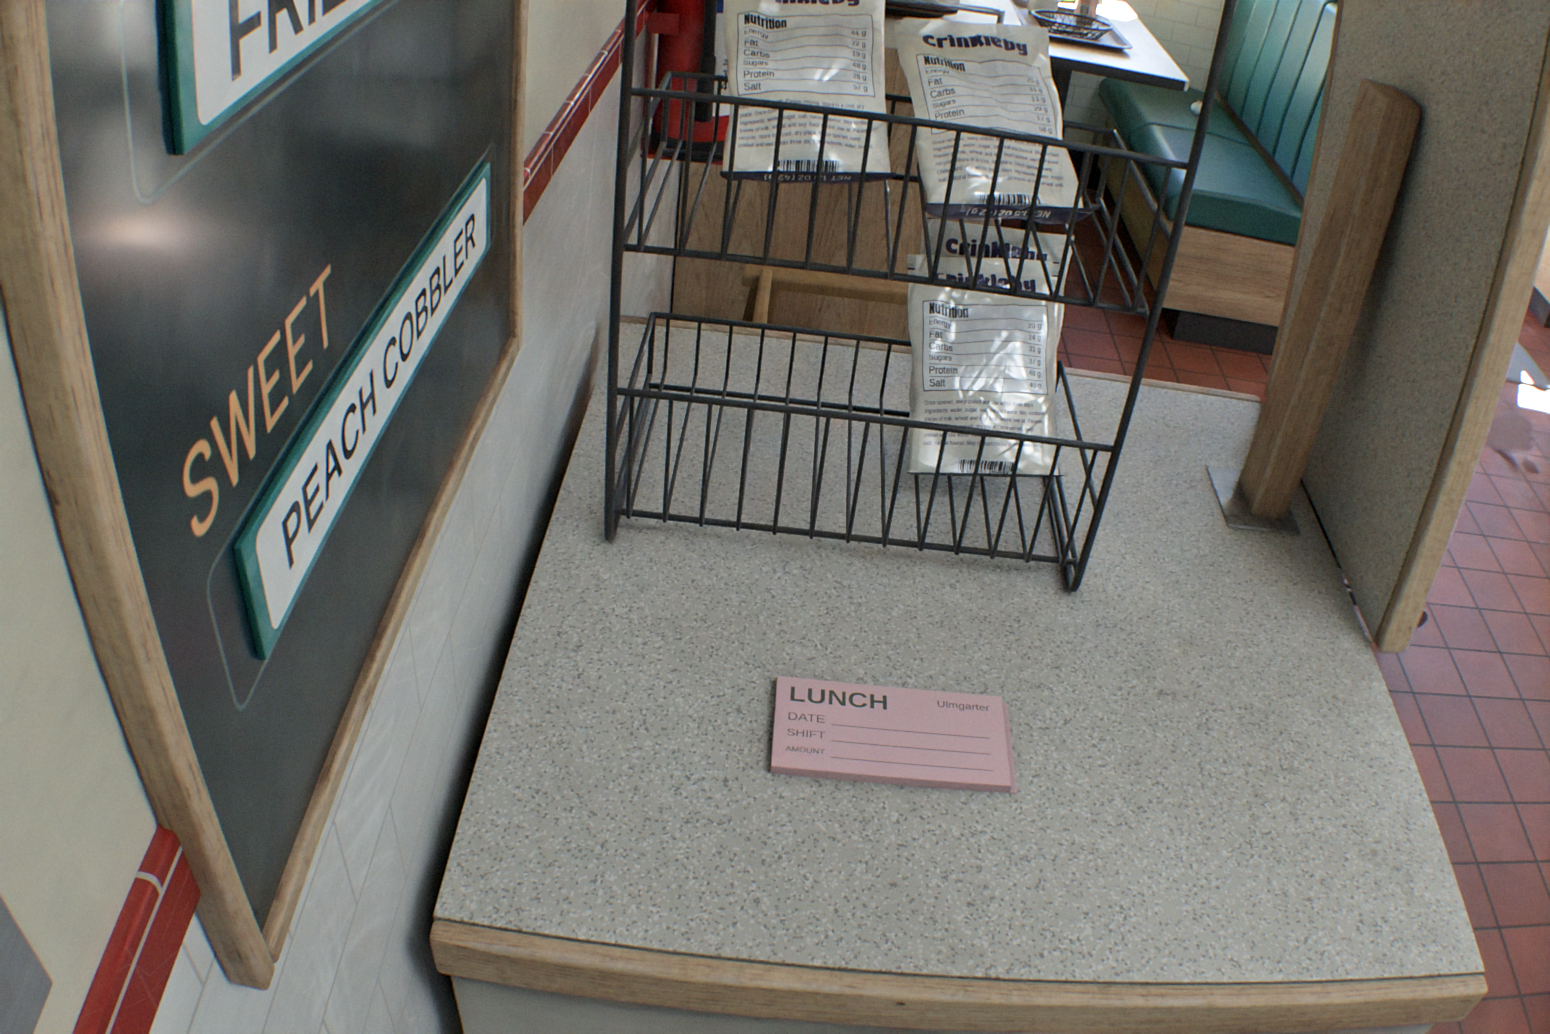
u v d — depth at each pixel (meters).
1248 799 0.883
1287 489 1.158
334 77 0.438
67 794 0.317
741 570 1.037
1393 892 0.815
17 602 0.286
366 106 0.481
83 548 0.306
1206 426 1.309
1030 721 0.931
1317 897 0.810
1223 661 1.007
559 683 0.911
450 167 0.626
